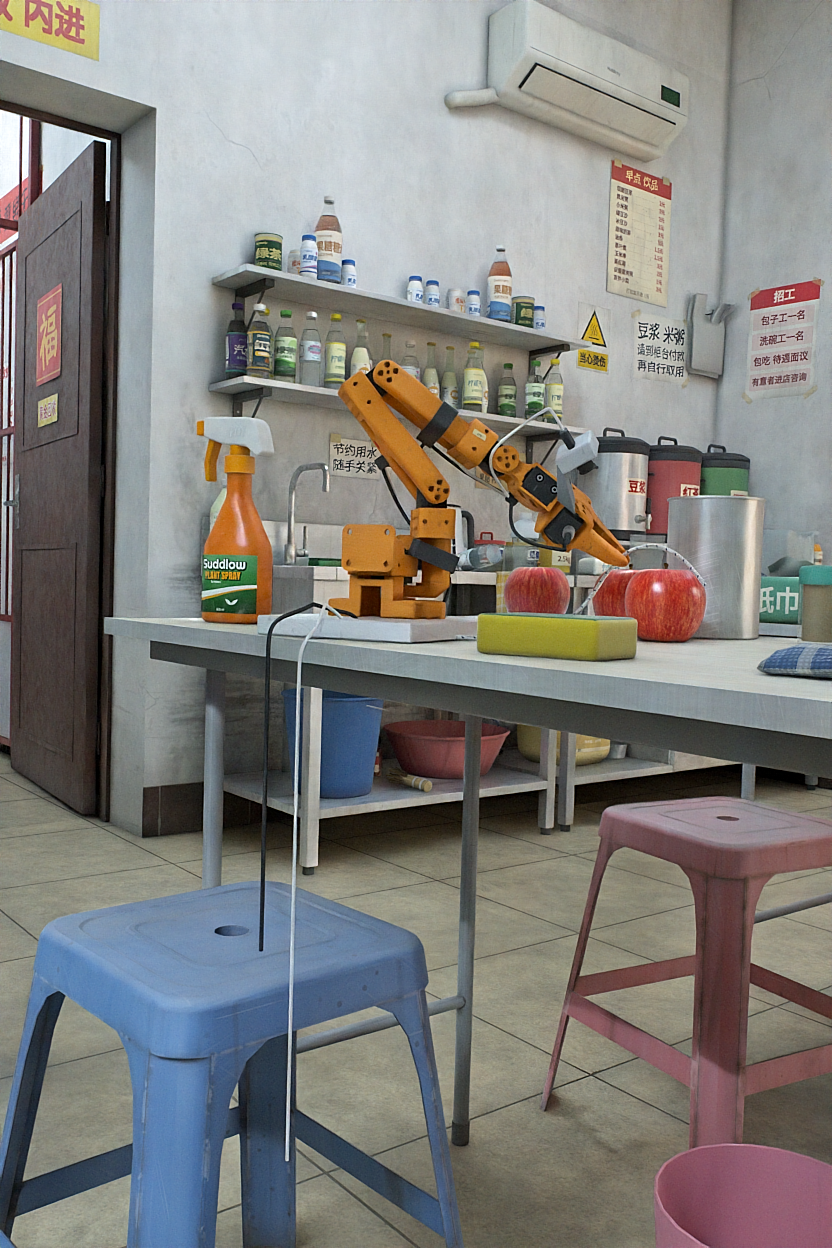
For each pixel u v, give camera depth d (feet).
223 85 10.524
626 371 14.232
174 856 9.797
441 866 9.724
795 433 14.410
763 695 1.818
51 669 12.136
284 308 11.065
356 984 3.018
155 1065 2.708
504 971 7.147
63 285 11.748
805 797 13.483
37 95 9.938
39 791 12.479
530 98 12.539
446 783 10.695
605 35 12.806
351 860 9.839
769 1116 5.284
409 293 11.800
